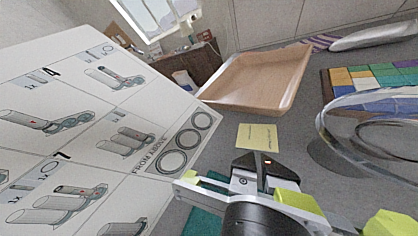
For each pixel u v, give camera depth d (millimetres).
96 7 1821
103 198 133
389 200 114
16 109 107
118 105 153
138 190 154
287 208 63
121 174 145
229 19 1297
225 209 82
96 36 149
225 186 103
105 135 141
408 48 234
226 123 270
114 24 1999
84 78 137
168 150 184
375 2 322
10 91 106
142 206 154
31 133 110
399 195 114
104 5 1733
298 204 66
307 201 68
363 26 351
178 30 1642
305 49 322
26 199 104
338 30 389
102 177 135
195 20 1429
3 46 1696
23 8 1747
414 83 171
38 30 1891
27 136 108
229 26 1356
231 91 352
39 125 113
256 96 292
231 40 1507
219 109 318
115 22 1954
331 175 142
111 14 1838
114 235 134
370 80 200
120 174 145
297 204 66
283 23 437
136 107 165
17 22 1736
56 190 114
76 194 121
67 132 123
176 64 1907
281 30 459
